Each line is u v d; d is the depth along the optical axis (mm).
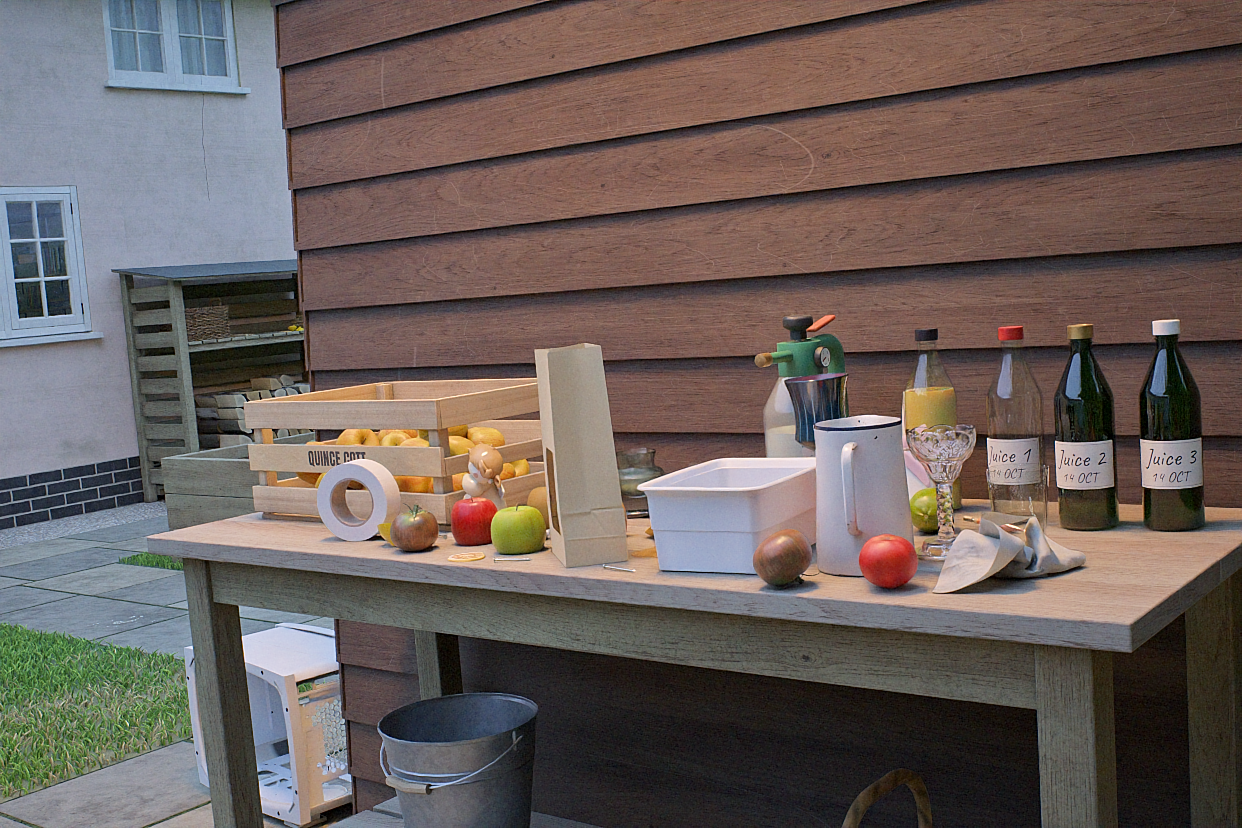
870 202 2129
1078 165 1928
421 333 2757
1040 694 1420
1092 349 1951
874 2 2077
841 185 2148
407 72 2689
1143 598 1408
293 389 9173
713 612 1672
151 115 8948
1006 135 1981
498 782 2262
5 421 8190
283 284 9683
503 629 1891
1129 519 1809
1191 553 1587
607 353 2473
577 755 2639
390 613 2027
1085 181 1924
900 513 1616
